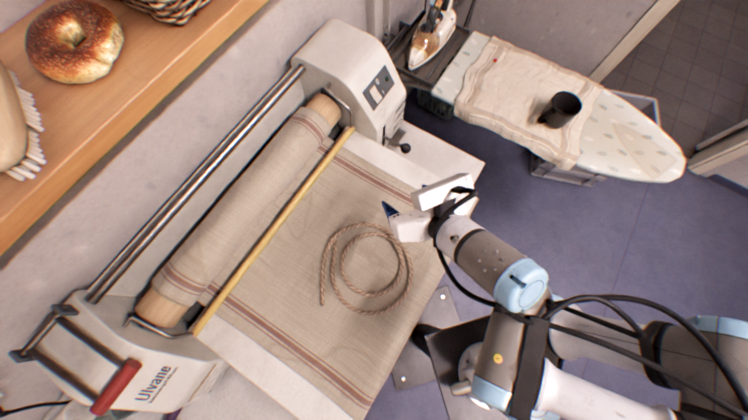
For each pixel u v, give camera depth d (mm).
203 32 334
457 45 1052
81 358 492
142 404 538
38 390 633
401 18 1258
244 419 714
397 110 861
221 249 645
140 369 522
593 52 1597
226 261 675
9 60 321
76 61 292
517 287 305
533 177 1815
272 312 699
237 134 662
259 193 680
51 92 306
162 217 596
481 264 343
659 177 869
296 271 731
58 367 474
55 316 489
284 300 708
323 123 754
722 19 2286
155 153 593
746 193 1751
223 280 712
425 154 961
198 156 693
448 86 980
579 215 1733
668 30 2240
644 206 1752
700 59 2143
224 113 694
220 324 690
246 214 668
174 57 321
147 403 544
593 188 1791
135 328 560
